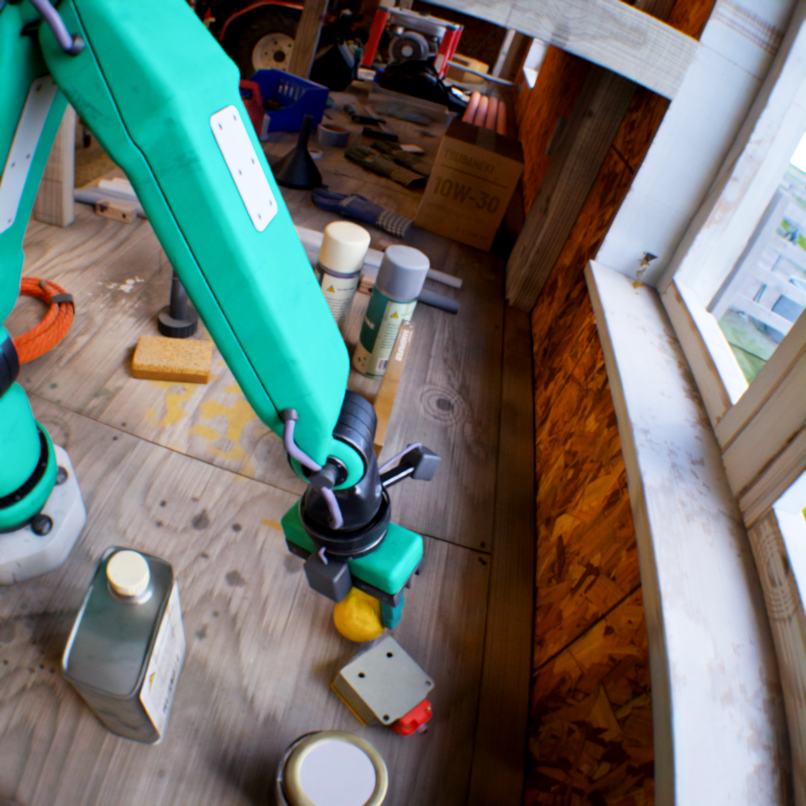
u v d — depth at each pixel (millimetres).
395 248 749
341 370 343
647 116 746
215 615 518
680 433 551
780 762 289
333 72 2110
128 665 315
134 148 211
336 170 1445
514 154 1199
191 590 529
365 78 2590
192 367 717
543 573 656
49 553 465
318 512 384
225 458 664
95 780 357
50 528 470
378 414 586
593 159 925
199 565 552
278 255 278
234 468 658
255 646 508
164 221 238
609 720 395
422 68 2312
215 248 246
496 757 488
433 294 1038
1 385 375
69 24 168
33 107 221
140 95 193
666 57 597
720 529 458
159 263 913
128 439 636
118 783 364
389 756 464
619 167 829
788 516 430
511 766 484
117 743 391
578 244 954
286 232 291
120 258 893
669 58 597
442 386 889
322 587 424
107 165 3267
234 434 695
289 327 280
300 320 294
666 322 750
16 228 301
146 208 234
